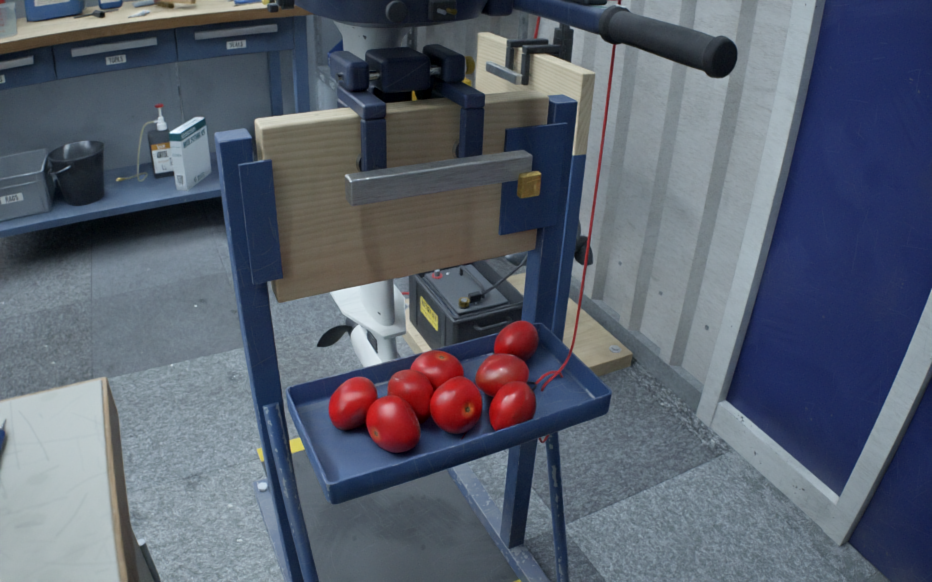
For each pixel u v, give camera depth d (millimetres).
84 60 2105
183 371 1950
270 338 907
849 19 1240
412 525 1517
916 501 1293
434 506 1570
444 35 2857
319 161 822
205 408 1818
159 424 1747
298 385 936
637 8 1801
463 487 1594
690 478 1680
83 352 1991
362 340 1234
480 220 979
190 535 1443
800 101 1388
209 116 3026
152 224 2782
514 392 890
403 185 788
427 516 1543
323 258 889
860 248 1345
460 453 862
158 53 2222
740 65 1532
